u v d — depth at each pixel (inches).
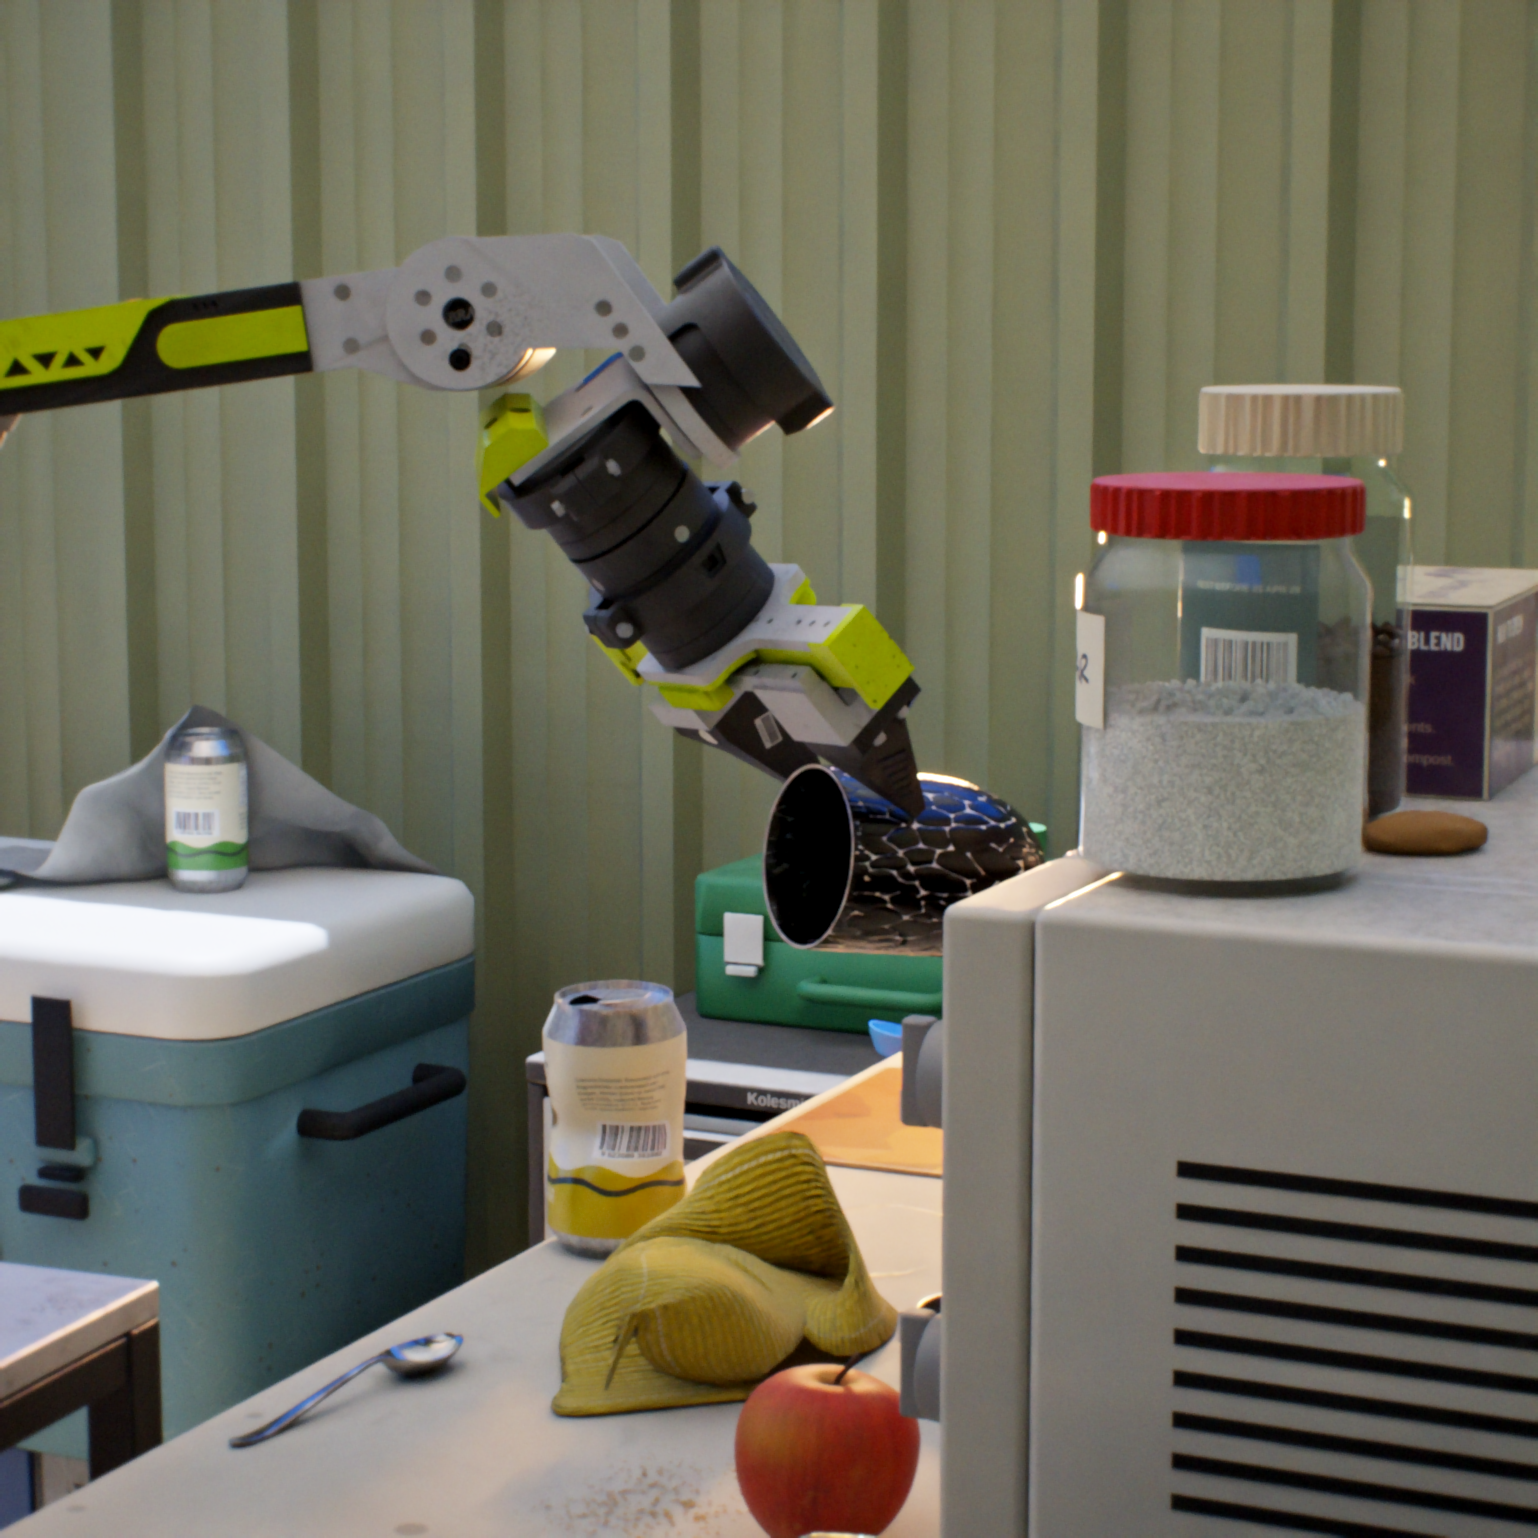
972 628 110.99
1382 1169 38.94
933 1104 42.77
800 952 101.47
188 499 123.44
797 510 113.13
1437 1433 39.07
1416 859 43.75
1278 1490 40.01
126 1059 100.12
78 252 124.22
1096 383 107.10
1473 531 103.46
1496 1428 38.74
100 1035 100.48
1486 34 101.27
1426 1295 38.91
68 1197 100.65
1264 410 44.86
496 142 115.88
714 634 49.76
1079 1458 41.06
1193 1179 39.95
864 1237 63.00
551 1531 48.27
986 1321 41.40
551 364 116.37
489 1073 120.17
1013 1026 40.73
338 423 120.37
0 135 125.02
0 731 128.58
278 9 118.08
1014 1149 40.93
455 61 115.36
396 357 48.44
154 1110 100.14
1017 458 109.52
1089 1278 40.69
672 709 52.80
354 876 112.32
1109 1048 40.19
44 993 101.11
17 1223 103.05
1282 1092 39.33
